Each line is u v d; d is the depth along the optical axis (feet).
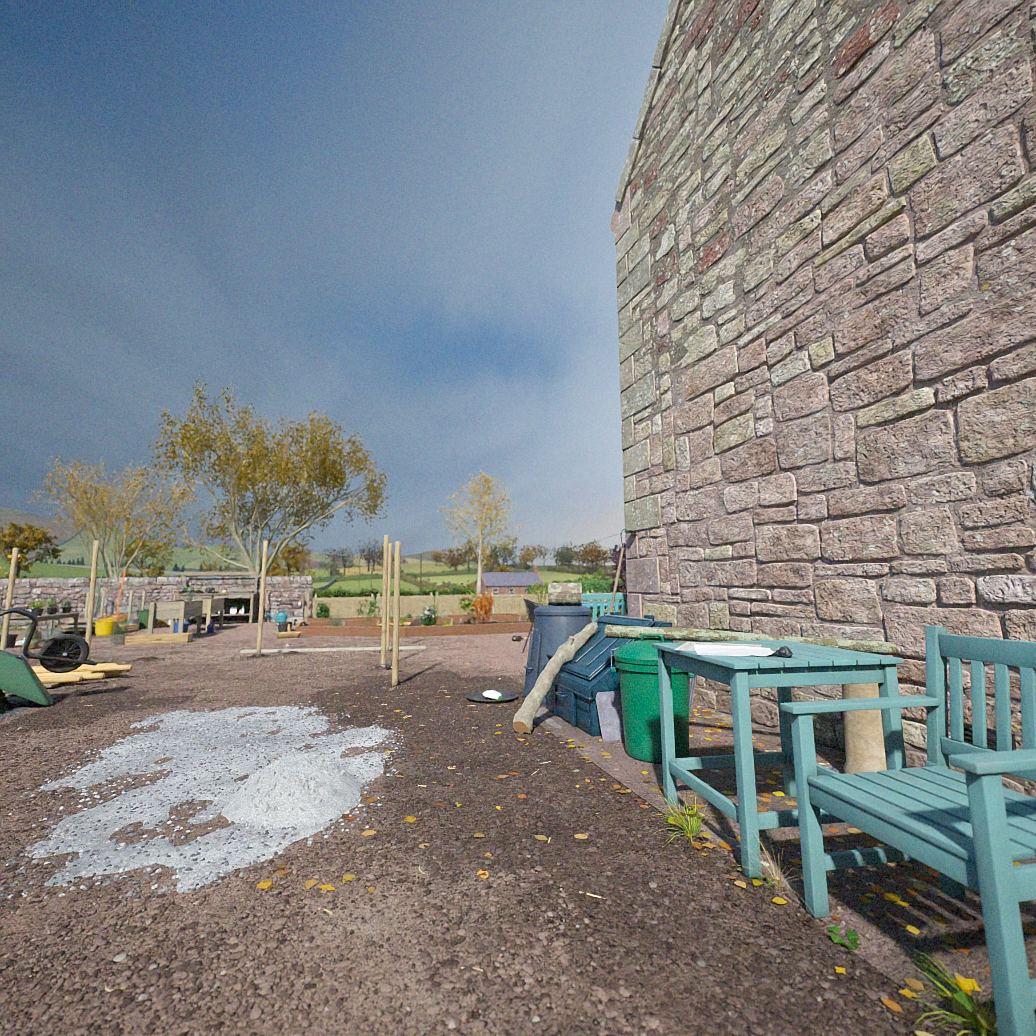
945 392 9.014
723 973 4.698
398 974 4.722
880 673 6.795
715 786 8.879
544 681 12.698
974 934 5.210
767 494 12.705
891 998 4.431
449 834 7.303
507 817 7.780
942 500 9.015
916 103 9.692
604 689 11.923
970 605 8.627
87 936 5.322
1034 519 7.843
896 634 9.665
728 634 10.382
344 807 8.149
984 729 5.611
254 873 6.397
